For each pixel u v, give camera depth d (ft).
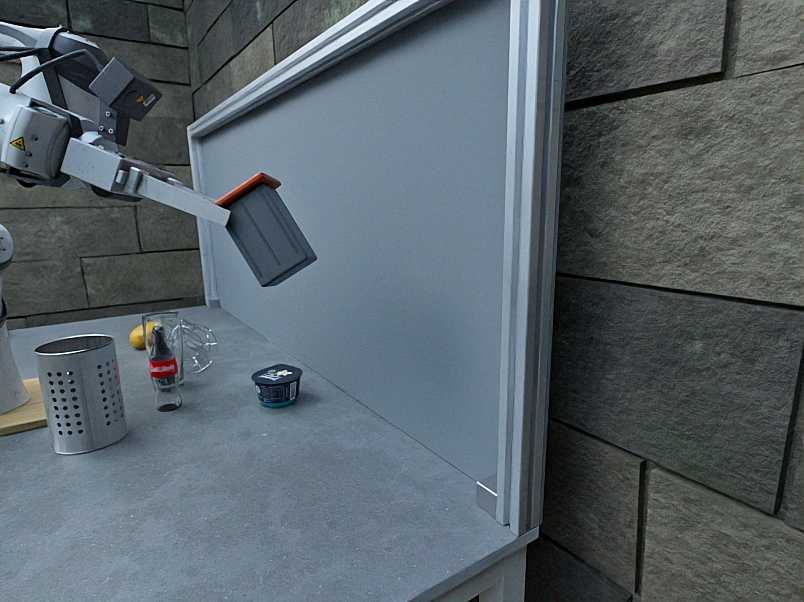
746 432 1.564
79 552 1.920
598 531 2.110
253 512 2.148
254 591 1.711
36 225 6.320
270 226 1.829
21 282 6.327
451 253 2.269
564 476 2.224
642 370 1.836
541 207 1.735
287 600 1.670
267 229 1.831
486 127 1.973
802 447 1.447
